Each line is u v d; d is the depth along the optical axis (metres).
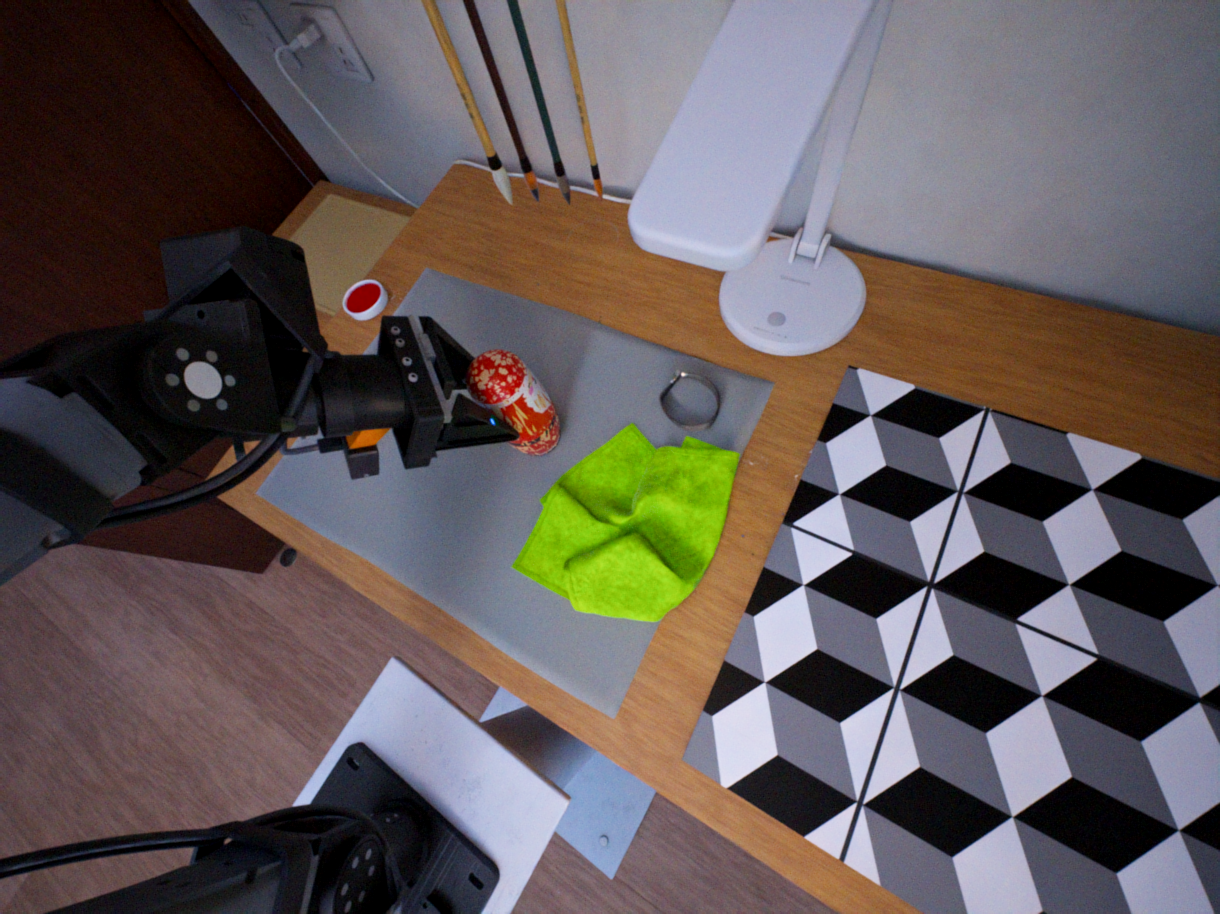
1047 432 0.429
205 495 0.264
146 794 1.209
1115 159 0.378
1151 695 0.349
